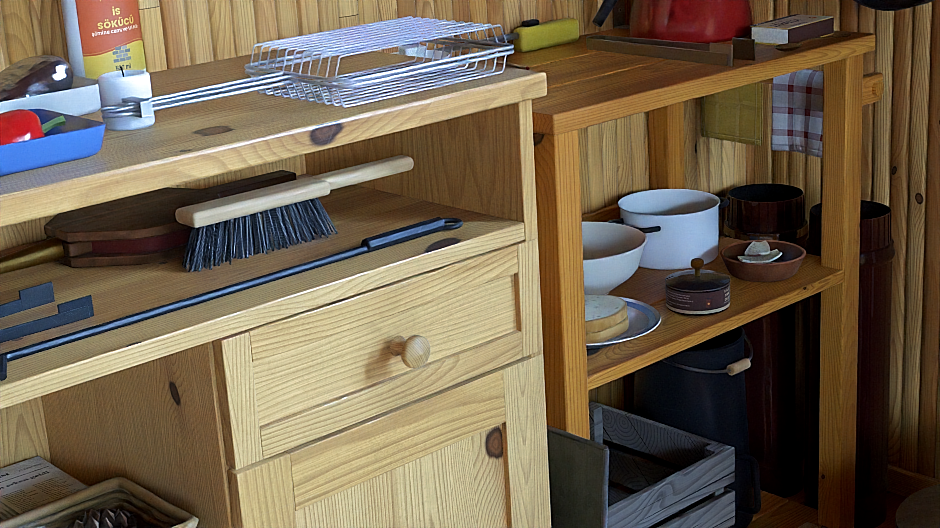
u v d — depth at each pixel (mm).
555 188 1712
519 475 1697
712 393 2199
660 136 2338
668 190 2299
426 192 1741
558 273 1743
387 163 1662
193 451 1474
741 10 2082
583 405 1811
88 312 1399
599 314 1910
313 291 1449
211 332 1377
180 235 1582
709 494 2118
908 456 2484
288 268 1485
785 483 2507
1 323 1401
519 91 1567
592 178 2294
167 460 1519
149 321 1382
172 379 1469
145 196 1678
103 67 1602
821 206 2346
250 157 1353
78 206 1246
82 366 1293
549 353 1788
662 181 2357
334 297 1468
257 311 1408
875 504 2385
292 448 1477
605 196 2325
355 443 1520
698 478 2057
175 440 1496
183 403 1465
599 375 1822
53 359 1299
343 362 1500
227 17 1800
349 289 1479
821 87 2183
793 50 1979
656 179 2365
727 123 2347
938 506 1897
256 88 1461
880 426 2350
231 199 1550
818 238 2284
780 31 2017
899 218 2385
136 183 1279
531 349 1672
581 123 1702
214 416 1426
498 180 1644
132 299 1448
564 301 1754
